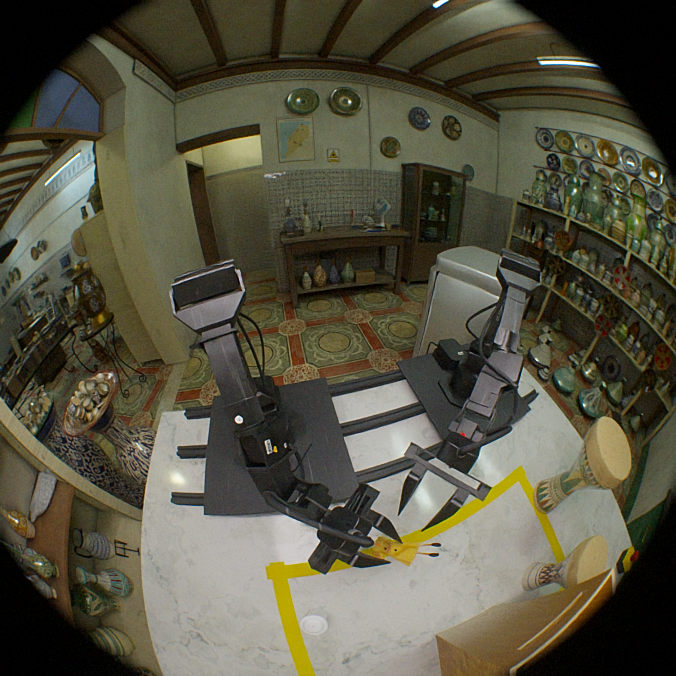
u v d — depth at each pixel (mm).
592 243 1233
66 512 166
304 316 2524
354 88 1553
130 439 587
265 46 866
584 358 1444
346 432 560
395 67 1319
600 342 1383
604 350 1314
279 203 2368
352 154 2151
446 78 1302
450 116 1776
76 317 1504
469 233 3104
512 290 316
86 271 979
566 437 410
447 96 1574
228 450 505
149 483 417
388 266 3215
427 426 574
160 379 1777
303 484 282
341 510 196
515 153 1859
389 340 2106
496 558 232
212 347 253
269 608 212
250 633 146
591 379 1219
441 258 1154
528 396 557
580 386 1279
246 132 1743
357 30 661
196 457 505
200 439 561
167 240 1701
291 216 2468
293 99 1543
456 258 1149
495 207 2815
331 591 254
